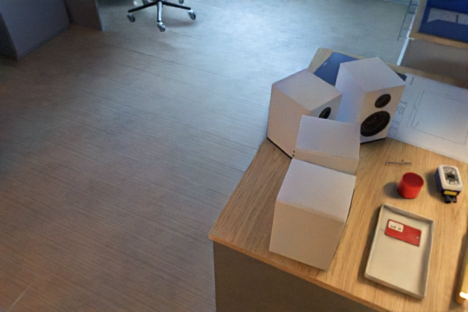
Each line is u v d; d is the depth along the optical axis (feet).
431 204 3.780
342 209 2.831
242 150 7.650
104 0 12.270
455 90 5.050
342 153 3.226
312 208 2.840
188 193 6.905
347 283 3.218
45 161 7.444
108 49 10.249
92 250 6.115
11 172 7.251
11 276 5.812
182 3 12.026
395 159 4.197
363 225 3.612
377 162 4.166
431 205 3.771
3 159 7.482
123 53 10.113
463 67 5.251
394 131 4.504
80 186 7.017
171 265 5.936
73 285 5.714
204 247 6.152
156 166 7.355
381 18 11.441
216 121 8.251
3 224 6.451
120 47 10.318
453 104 4.849
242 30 10.947
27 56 10.014
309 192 2.940
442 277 3.254
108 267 5.913
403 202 3.796
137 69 9.603
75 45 10.389
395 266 3.313
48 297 5.588
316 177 3.044
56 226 6.425
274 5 12.027
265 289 3.792
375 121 4.256
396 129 4.528
